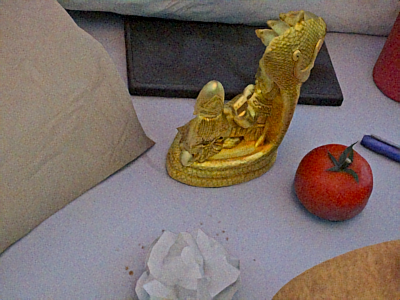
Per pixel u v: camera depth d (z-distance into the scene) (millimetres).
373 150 512
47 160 407
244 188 471
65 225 427
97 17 556
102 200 444
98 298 400
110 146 444
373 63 580
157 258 389
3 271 400
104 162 445
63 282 403
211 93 412
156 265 386
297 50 417
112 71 437
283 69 421
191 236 397
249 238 445
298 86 440
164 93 508
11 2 433
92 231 428
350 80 561
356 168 449
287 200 471
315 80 539
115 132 443
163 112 502
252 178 475
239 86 519
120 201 446
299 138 510
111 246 423
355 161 452
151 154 475
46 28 411
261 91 447
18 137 390
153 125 493
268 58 412
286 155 497
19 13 422
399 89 545
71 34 416
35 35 405
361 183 444
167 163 466
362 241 460
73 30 419
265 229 452
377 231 467
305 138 511
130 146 458
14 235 409
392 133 530
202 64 528
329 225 463
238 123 445
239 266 430
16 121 389
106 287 405
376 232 466
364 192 445
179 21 556
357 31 598
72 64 412
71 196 436
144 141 472
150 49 528
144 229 436
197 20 553
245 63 537
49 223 426
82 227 428
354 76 565
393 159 510
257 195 469
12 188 394
